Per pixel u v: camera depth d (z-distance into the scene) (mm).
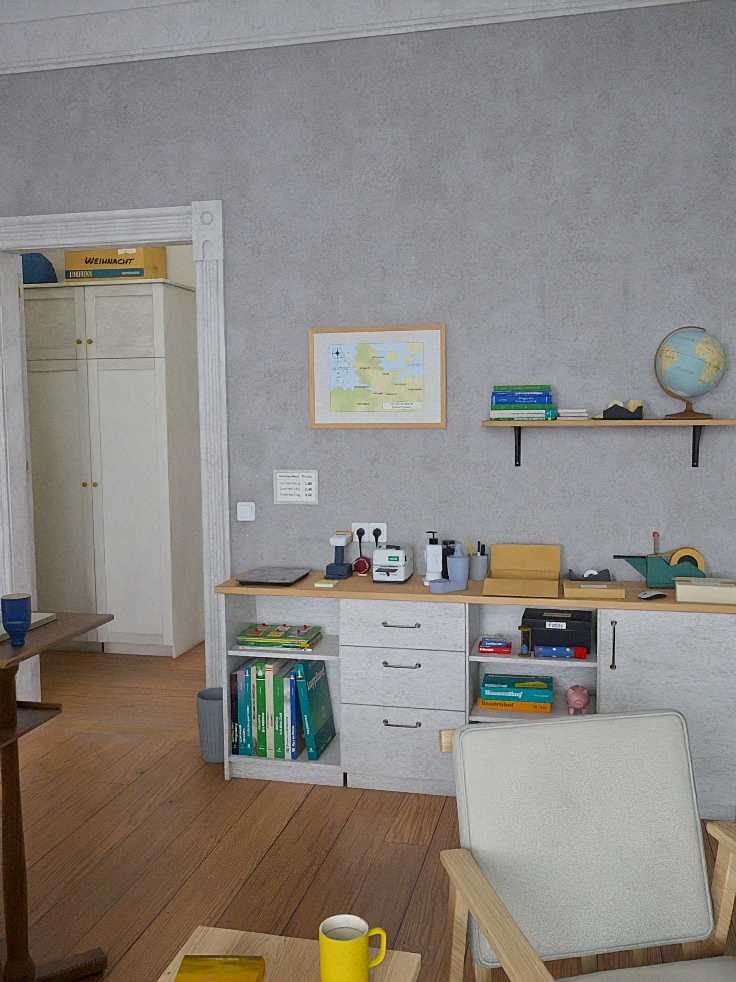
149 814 3441
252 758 3717
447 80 3677
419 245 3762
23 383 4464
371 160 3775
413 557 3885
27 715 2401
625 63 3520
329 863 3057
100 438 5550
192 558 5810
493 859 1945
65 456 5615
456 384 3778
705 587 3248
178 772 3834
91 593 5652
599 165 3574
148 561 5550
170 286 5464
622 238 3579
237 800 3554
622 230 3576
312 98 3809
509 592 3389
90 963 2449
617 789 2024
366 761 3581
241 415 4005
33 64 4067
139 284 5396
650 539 3656
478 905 1709
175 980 1439
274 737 3711
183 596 5686
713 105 3463
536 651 3448
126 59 3967
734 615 3217
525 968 1516
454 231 3724
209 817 3410
